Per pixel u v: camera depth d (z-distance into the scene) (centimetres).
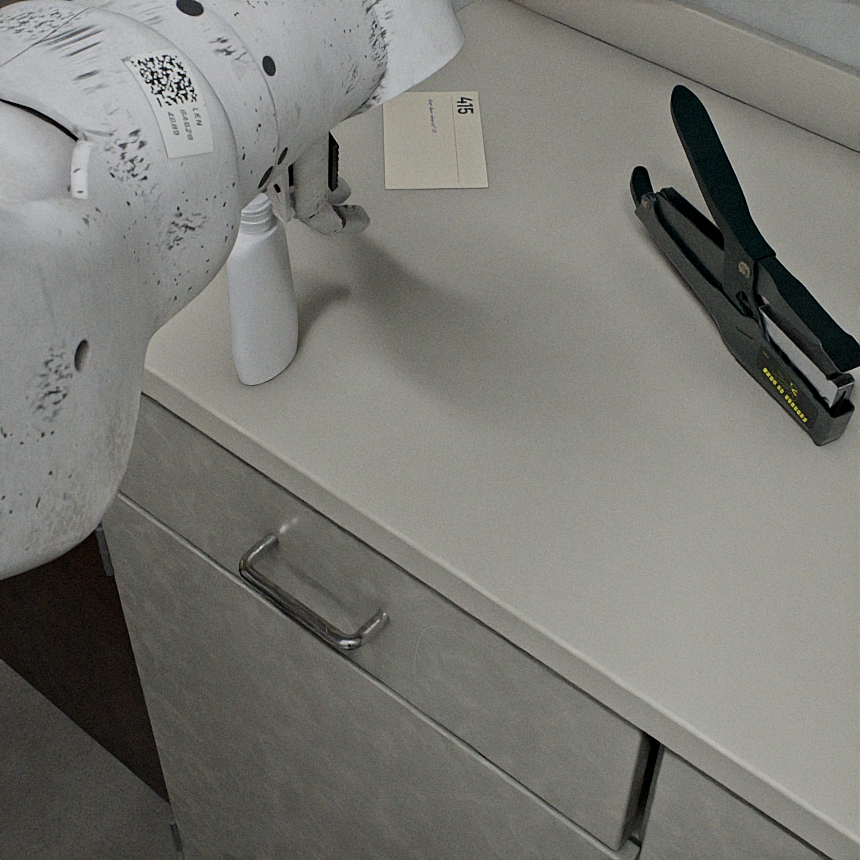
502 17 123.1
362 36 45.8
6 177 33.3
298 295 97.6
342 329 95.3
